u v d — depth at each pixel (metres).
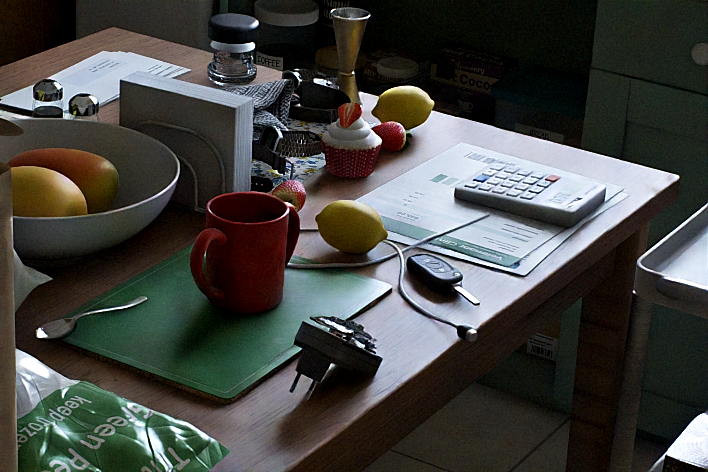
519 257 1.904
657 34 2.787
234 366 1.645
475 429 3.088
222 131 1.924
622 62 2.834
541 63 3.295
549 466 2.991
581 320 2.202
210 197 1.961
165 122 1.955
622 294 2.159
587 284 2.092
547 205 1.989
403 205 2.013
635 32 2.806
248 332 1.707
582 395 2.237
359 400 1.614
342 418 1.583
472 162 2.143
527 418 3.133
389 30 3.446
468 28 3.353
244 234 1.704
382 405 1.621
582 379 2.229
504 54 3.330
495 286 1.844
